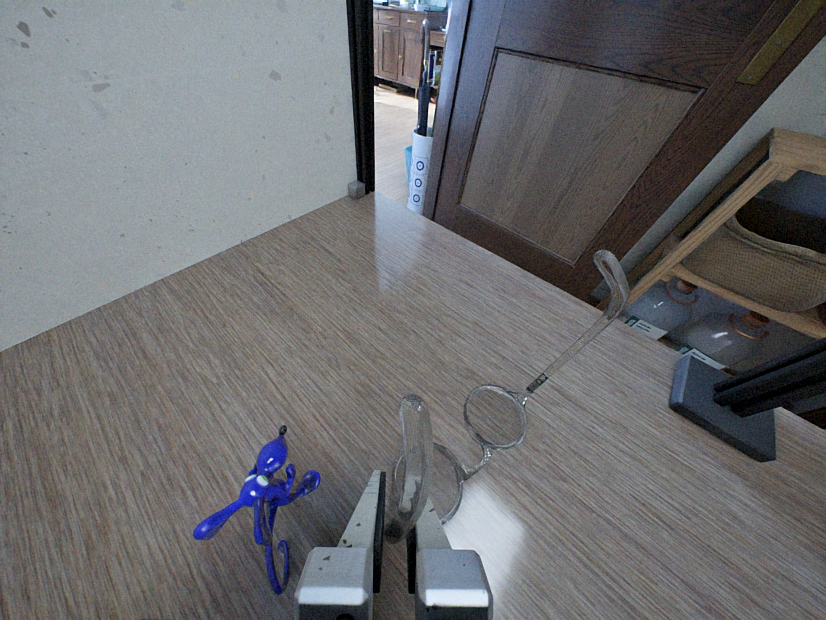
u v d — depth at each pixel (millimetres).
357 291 280
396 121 2956
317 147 326
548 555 156
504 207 1256
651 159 824
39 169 183
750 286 705
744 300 721
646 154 831
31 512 156
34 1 150
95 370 211
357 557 61
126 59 185
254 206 308
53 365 212
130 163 214
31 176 182
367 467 180
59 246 210
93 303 245
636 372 237
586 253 1095
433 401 211
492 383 223
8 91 159
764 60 607
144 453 178
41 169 184
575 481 181
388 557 152
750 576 155
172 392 204
